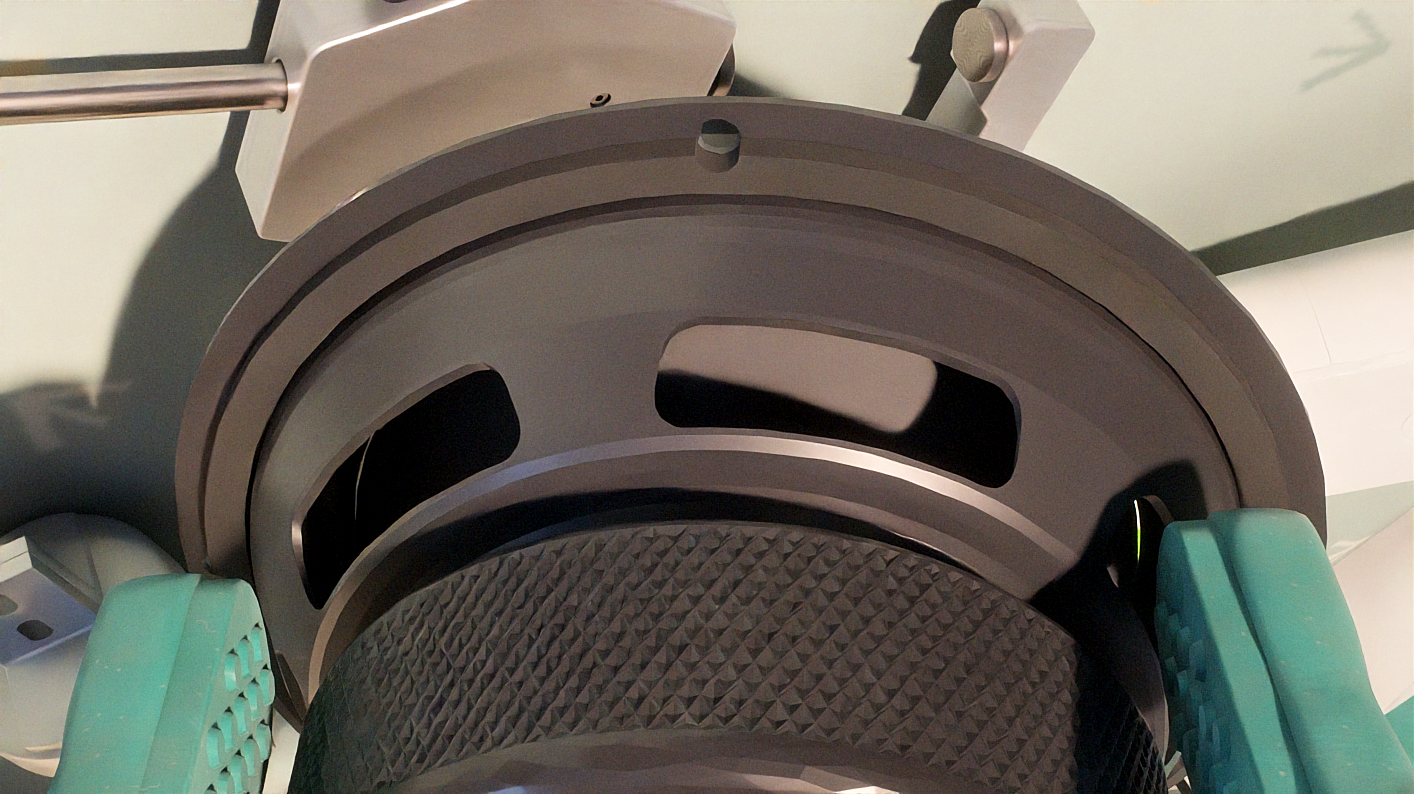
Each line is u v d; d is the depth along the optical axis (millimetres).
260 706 181
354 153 210
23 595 247
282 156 207
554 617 167
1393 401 296
